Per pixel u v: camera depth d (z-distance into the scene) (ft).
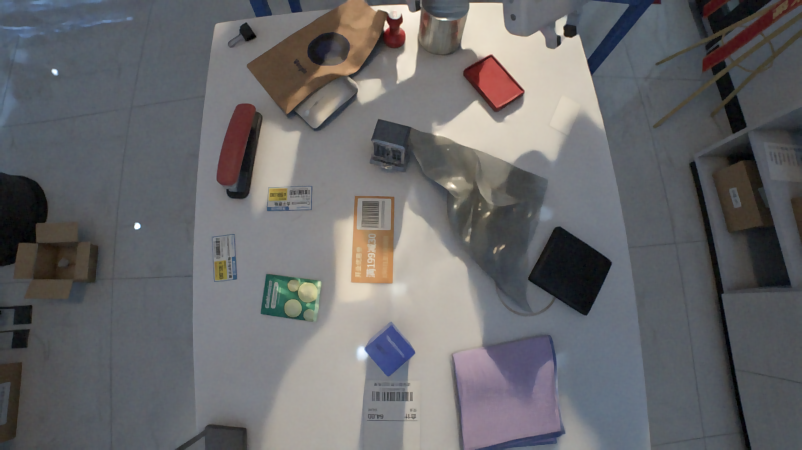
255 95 2.084
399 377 1.770
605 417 1.712
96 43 5.645
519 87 2.043
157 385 4.505
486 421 1.678
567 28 1.721
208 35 5.608
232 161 1.795
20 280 4.791
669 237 4.882
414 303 1.843
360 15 2.190
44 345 4.596
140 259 4.856
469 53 2.133
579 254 1.836
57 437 4.340
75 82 5.485
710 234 4.804
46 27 5.749
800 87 4.231
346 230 1.919
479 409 1.689
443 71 2.107
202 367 1.776
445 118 2.044
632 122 5.252
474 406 1.692
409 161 1.993
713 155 4.740
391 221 1.924
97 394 4.465
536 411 1.683
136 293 4.758
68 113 5.362
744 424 4.290
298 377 1.770
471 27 2.174
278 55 2.127
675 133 5.220
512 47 2.144
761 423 3.895
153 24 5.693
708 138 5.208
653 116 5.278
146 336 4.638
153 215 4.985
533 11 1.475
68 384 4.488
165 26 5.676
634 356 1.773
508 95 2.033
